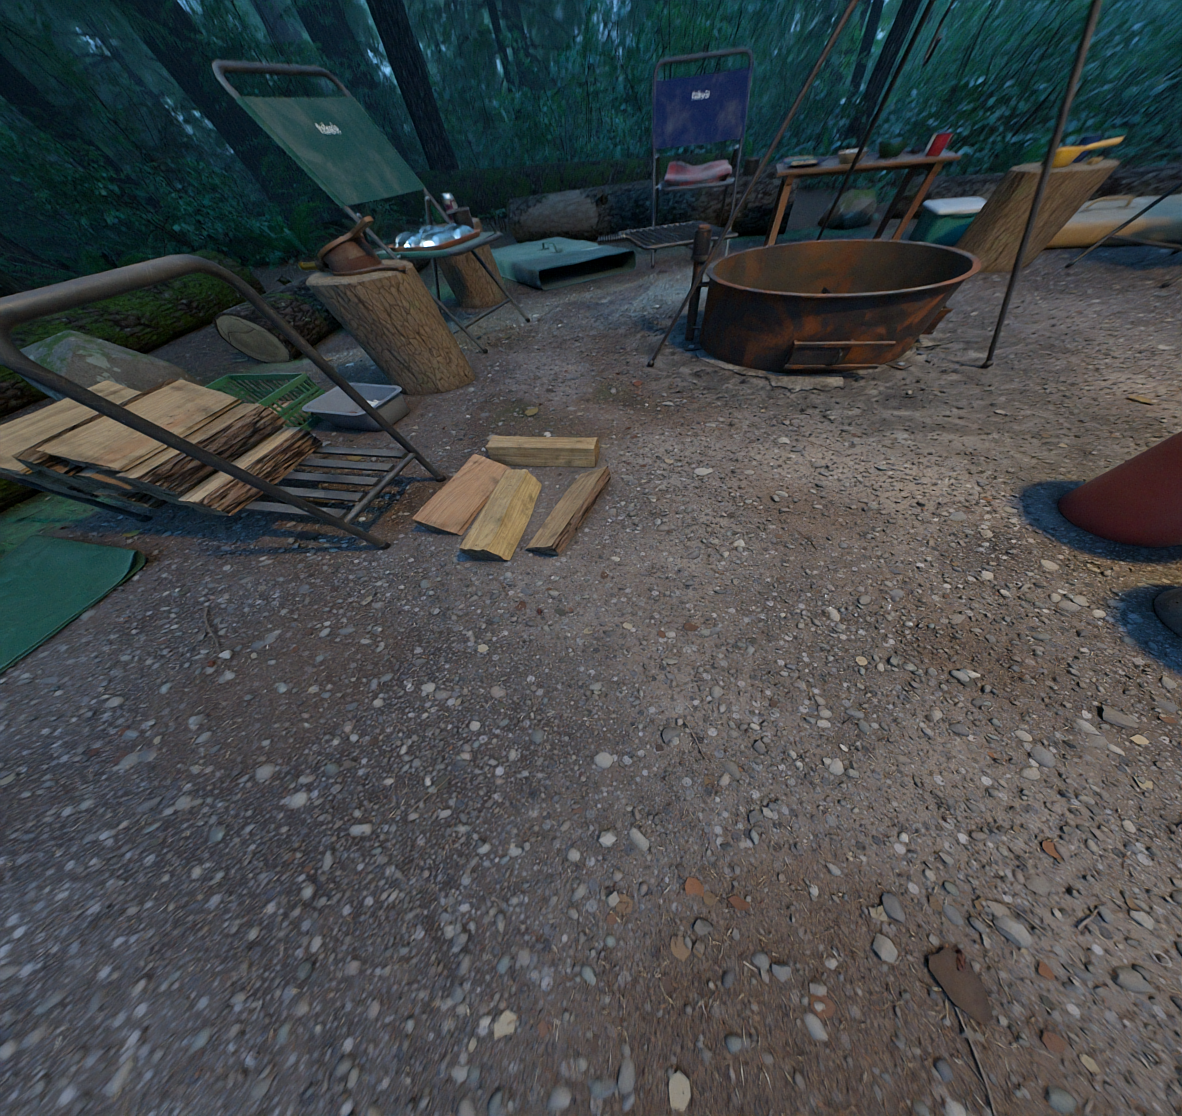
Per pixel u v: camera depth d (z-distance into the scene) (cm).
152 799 54.8
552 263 211.3
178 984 42.4
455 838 49.1
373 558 84.5
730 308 117.7
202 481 78.7
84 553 88.9
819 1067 35.3
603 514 87.9
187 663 70.1
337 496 77.6
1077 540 72.3
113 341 185.3
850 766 50.8
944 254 119.2
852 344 108.6
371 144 121.7
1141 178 214.1
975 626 62.5
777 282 151.9
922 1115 33.0
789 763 51.5
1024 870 42.8
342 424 122.2
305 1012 40.2
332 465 85.6
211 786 55.8
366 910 45.2
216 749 59.1
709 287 125.7
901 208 257.9
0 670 71.9
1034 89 312.1
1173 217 172.8
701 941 41.3
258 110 97.8
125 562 86.0
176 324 209.4
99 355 114.3
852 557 73.8
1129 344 120.1
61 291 36.9
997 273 174.2
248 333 159.6
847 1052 35.7
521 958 41.4
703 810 49.0
